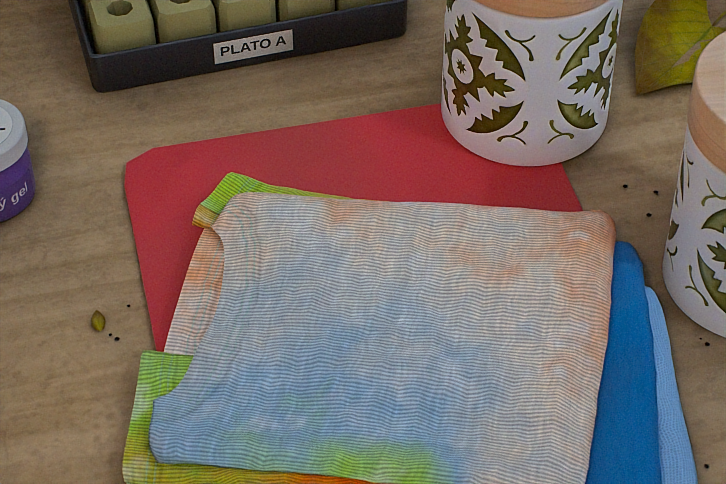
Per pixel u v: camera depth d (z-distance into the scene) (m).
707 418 0.860
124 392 0.874
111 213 0.967
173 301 0.914
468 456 0.800
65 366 0.886
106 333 0.902
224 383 0.852
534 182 0.978
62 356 0.891
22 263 0.939
